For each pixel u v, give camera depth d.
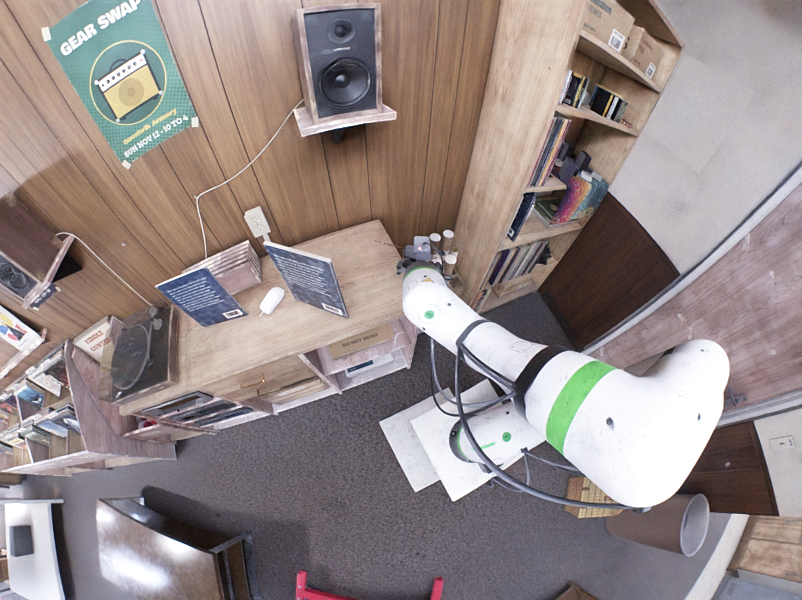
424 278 0.509
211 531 0.999
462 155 0.937
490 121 0.740
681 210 0.612
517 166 0.741
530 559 0.967
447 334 0.502
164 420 0.890
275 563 0.959
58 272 0.356
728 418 0.464
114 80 0.186
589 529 1.004
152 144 0.396
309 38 0.277
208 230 0.757
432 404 1.515
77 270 0.453
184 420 0.995
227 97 0.425
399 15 0.376
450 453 0.671
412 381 1.599
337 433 1.430
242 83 0.411
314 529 1.116
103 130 0.259
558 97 0.448
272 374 0.903
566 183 0.845
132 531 0.585
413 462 1.341
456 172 1.014
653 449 0.113
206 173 0.582
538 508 1.151
